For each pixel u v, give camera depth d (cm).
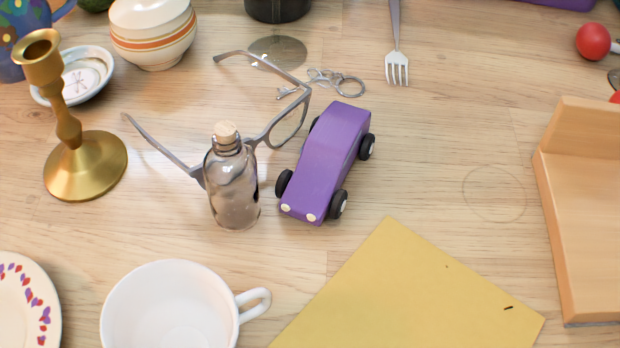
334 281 38.1
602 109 38.9
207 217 41.8
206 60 54.3
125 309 32.1
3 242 39.4
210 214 42.0
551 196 41.0
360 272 38.6
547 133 42.5
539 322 35.6
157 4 47.8
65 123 39.7
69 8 51.5
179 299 34.7
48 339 32.4
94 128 47.9
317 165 41.3
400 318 36.2
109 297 30.5
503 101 51.3
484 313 36.3
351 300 37.1
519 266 39.1
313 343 35.0
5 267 35.9
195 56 54.8
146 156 45.7
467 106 50.6
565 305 35.8
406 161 45.9
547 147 43.2
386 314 36.4
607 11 65.4
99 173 43.1
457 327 35.6
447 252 40.0
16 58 33.4
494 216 42.2
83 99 47.4
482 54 56.2
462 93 51.8
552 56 56.9
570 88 53.3
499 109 50.5
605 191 41.2
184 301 34.8
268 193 43.4
